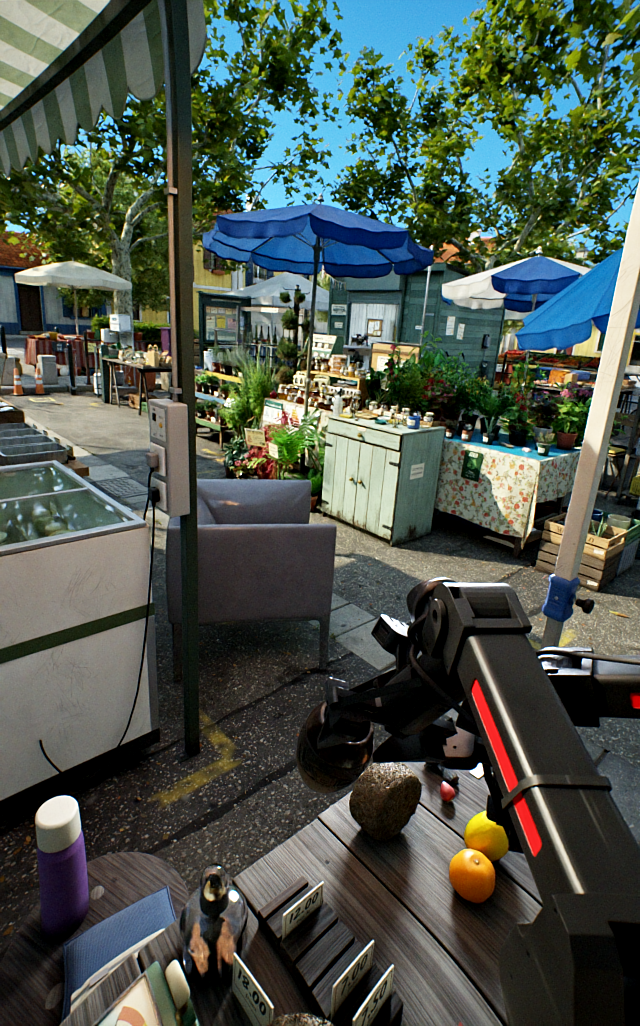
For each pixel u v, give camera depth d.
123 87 1.617
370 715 0.546
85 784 1.789
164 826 1.662
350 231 3.844
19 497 1.748
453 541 4.087
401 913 0.687
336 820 0.813
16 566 1.395
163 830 1.649
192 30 1.324
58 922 0.934
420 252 4.386
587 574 3.433
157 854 1.573
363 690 0.572
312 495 4.520
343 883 0.720
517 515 3.662
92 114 1.804
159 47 1.443
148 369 7.948
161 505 1.582
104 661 1.646
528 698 0.382
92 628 1.587
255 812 1.734
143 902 0.975
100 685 1.660
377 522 3.945
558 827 0.307
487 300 6.064
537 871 0.318
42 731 1.570
